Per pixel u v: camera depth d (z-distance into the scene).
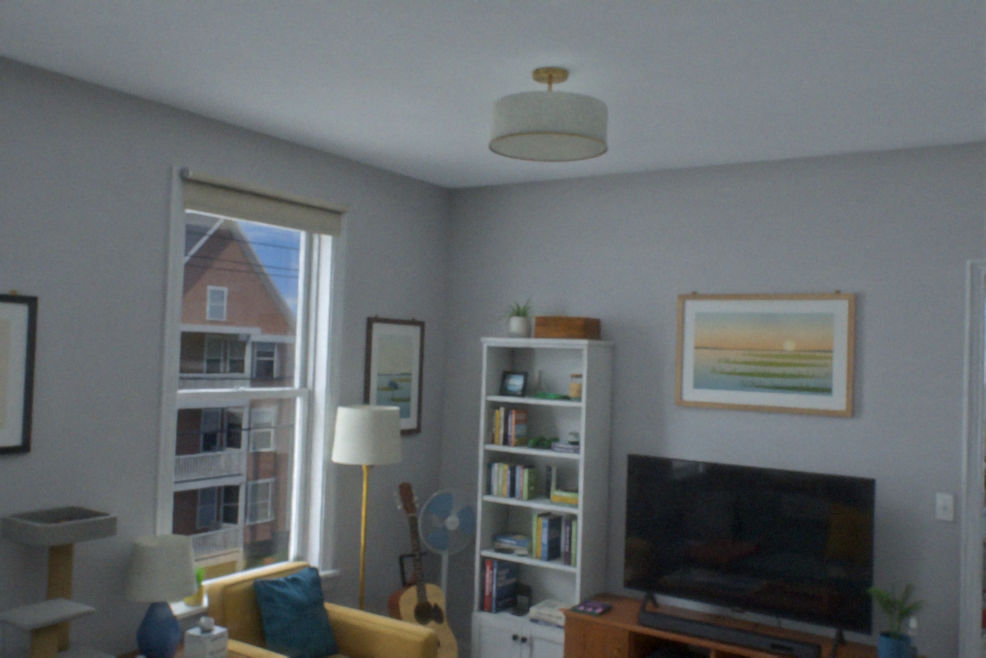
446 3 2.449
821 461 4.036
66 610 2.850
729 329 4.285
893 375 3.885
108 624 3.422
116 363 3.435
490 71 3.030
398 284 4.867
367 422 4.219
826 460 4.024
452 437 5.177
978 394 3.693
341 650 4.000
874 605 3.887
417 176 4.922
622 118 3.570
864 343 3.956
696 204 4.417
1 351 3.052
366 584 4.679
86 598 3.343
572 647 4.120
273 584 3.790
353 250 4.558
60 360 3.244
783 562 3.854
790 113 3.413
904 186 3.893
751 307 4.230
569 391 4.535
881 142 3.807
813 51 2.724
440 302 5.193
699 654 4.087
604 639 4.033
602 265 4.689
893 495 3.864
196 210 3.696
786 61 2.823
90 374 3.344
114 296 3.423
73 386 3.288
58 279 3.233
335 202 4.442
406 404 4.921
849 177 4.022
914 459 3.825
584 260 4.750
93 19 2.669
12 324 3.083
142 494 3.539
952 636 3.716
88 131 3.323
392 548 4.855
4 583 3.084
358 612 4.016
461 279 5.191
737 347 4.259
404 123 3.772
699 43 2.690
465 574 5.085
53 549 3.097
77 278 3.295
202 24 2.678
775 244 4.193
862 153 3.996
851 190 4.015
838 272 4.030
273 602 3.727
